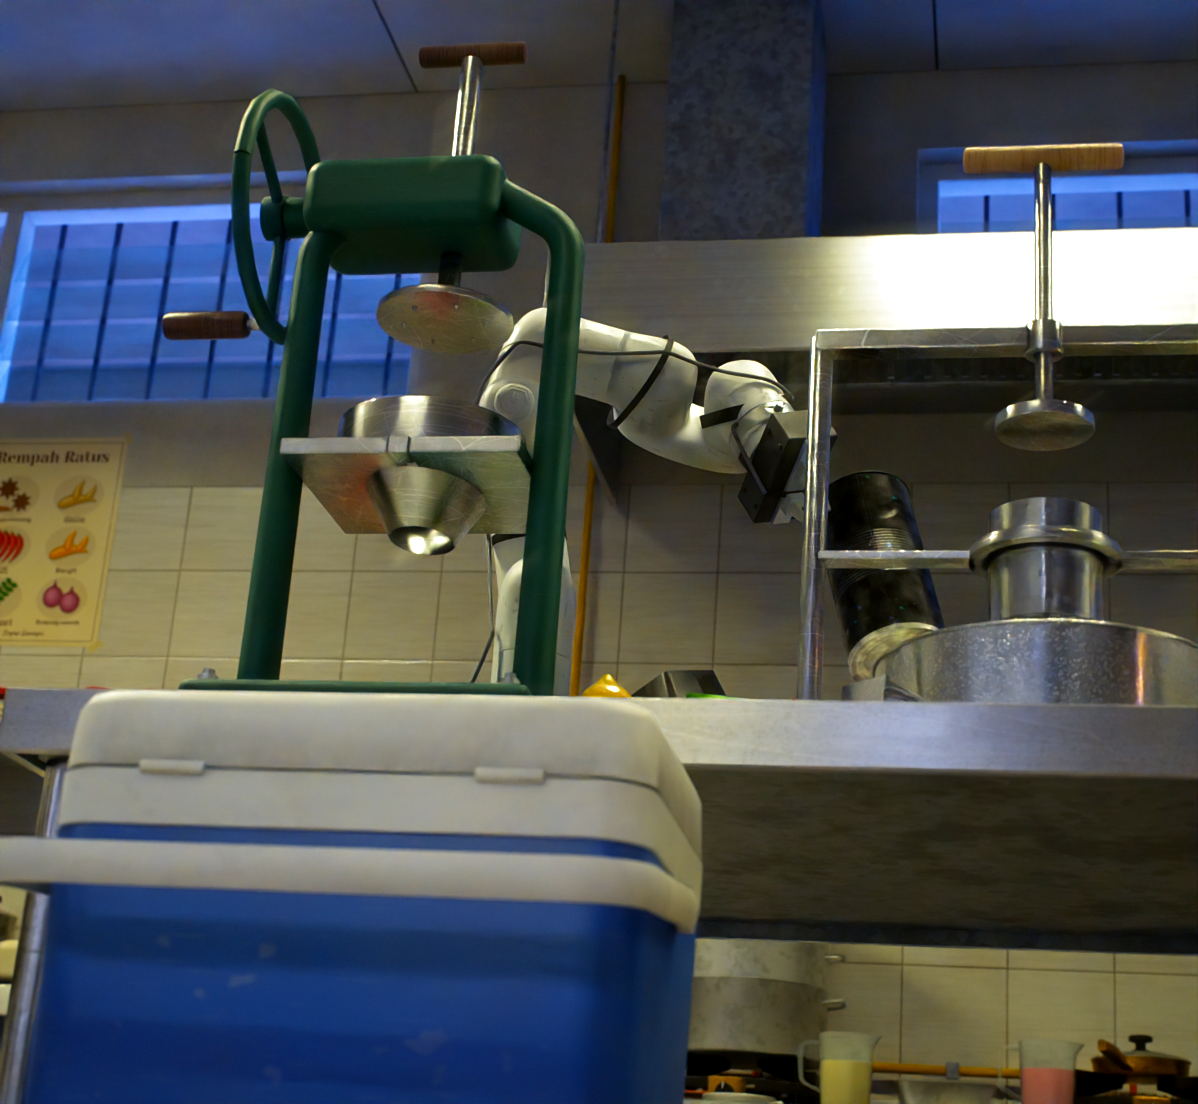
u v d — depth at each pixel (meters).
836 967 3.945
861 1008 3.910
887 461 4.288
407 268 1.989
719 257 3.685
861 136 4.568
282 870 1.112
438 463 1.804
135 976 1.173
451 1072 1.123
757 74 4.203
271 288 1.963
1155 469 4.178
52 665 4.471
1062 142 4.474
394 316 1.931
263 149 1.938
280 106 1.974
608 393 2.154
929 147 4.528
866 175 4.532
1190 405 4.178
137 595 4.494
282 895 1.173
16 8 4.603
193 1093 1.145
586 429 4.036
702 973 3.611
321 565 4.439
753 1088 3.500
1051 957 3.879
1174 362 3.795
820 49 4.368
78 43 4.719
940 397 4.225
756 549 4.272
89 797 1.214
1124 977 3.843
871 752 1.496
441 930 1.150
